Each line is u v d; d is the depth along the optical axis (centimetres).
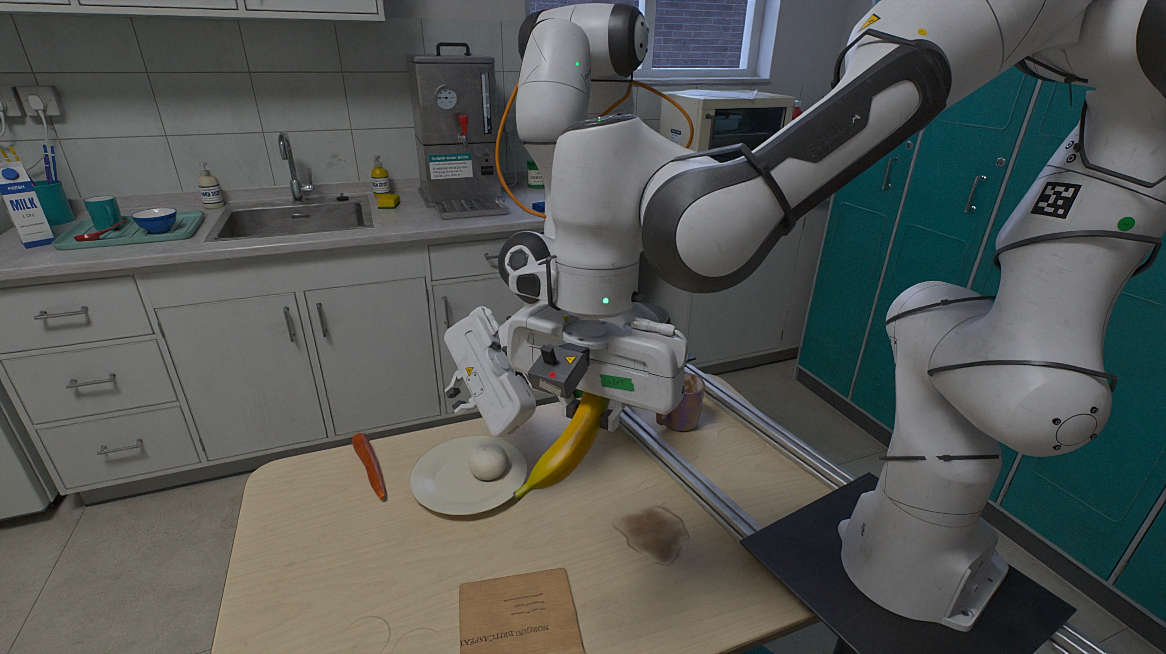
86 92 182.7
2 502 172.6
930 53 40.7
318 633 70.9
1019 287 53.6
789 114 232.5
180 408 180.8
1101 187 49.7
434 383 210.2
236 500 191.7
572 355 53.9
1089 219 50.3
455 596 75.9
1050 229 52.3
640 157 50.2
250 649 68.9
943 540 65.8
